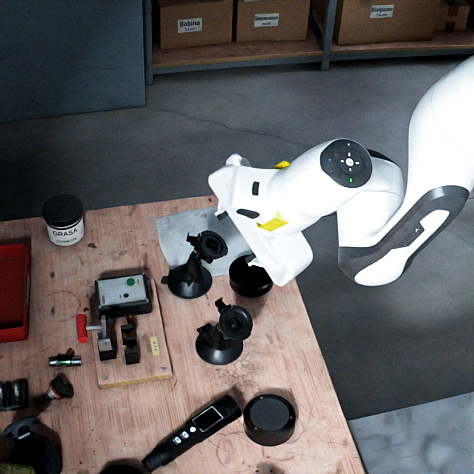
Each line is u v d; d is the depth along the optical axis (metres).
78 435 1.142
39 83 2.759
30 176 2.630
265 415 1.203
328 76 3.373
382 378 2.303
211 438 1.188
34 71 2.718
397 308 2.506
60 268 1.368
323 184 1.029
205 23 3.142
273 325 1.370
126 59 2.840
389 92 3.362
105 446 1.139
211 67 3.180
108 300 1.286
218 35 3.208
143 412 1.196
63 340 1.260
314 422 1.245
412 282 2.598
